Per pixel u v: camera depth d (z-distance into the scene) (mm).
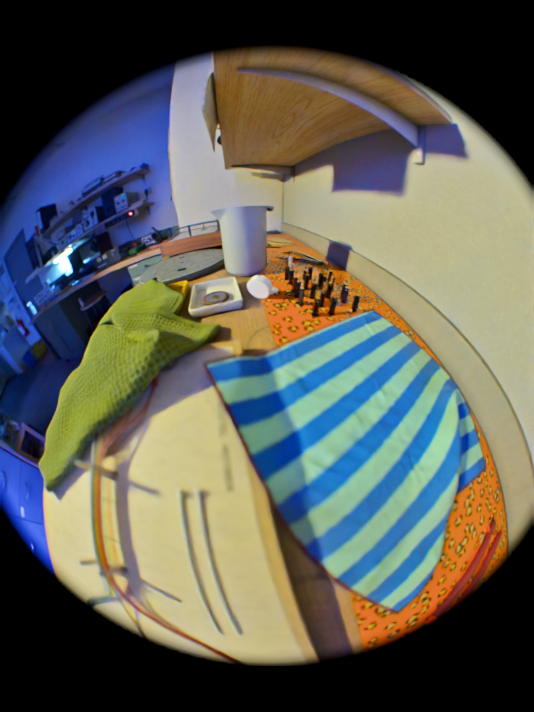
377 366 194
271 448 130
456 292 158
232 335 235
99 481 70
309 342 223
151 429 124
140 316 220
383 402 161
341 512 94
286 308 279
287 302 292
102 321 231
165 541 61
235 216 262
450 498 63
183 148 396
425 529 58
